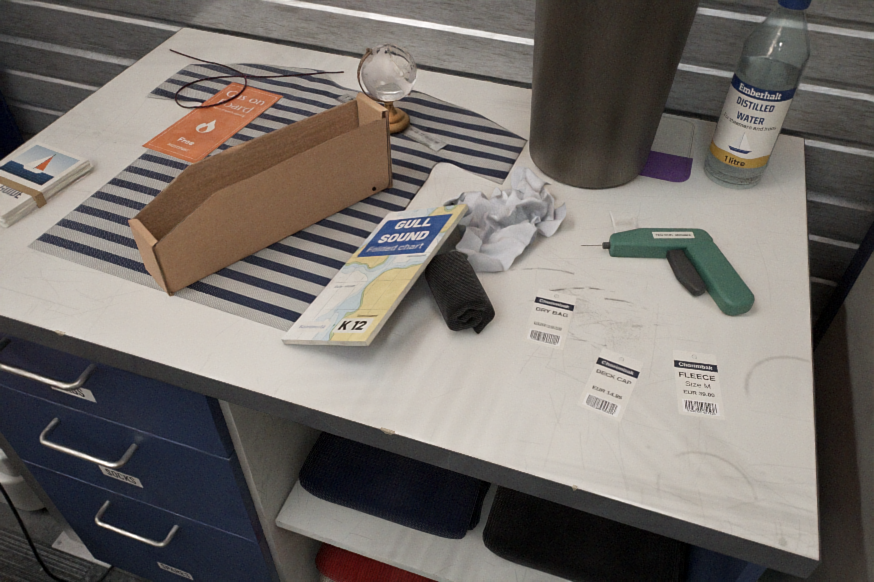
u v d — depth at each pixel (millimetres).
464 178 990
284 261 861
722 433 697
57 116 1597
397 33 1185
